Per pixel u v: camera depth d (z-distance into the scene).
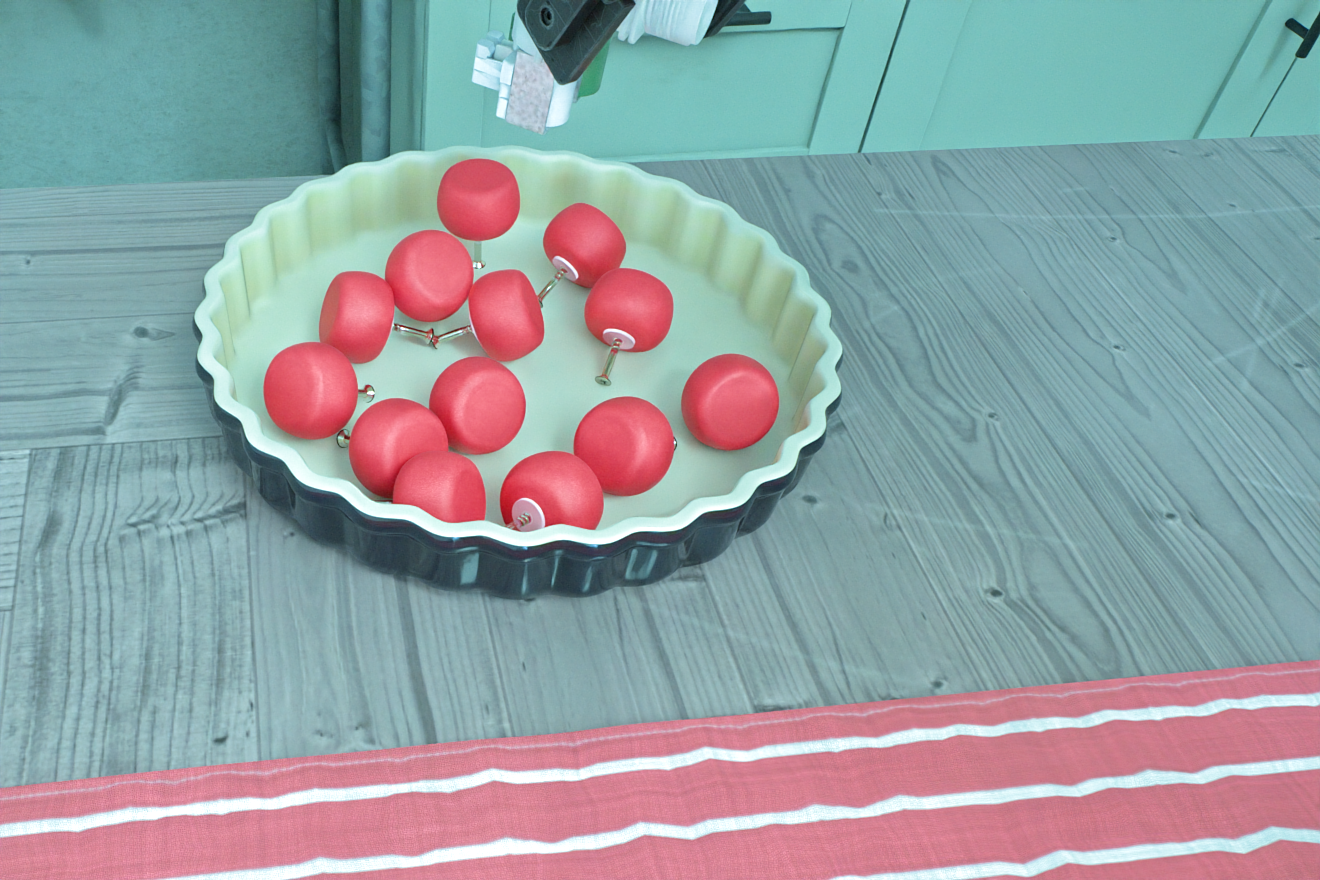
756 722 0.434
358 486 0.497
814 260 0.629
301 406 0.489
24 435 0.521
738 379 0.493
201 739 0.423
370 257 0.604
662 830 0.403
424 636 0.456
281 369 0.494
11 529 0.485
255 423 0.465
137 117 1.785
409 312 0.542
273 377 0.498
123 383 0.546
